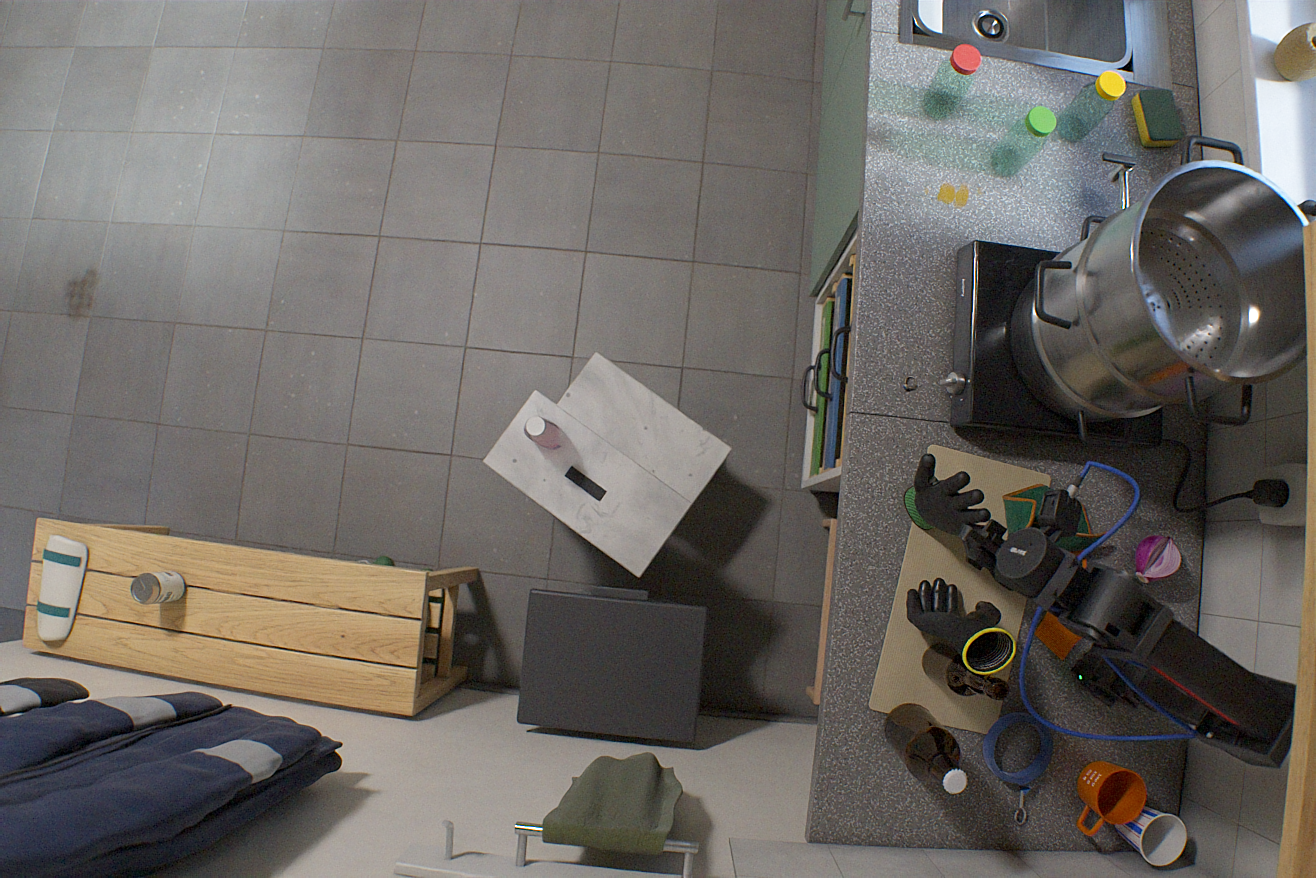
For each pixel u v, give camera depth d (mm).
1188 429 1192
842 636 1159
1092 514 1178
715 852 1081
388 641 1590
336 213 2165
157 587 1494
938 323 1206
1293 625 951
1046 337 1013
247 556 1606
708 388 2117
